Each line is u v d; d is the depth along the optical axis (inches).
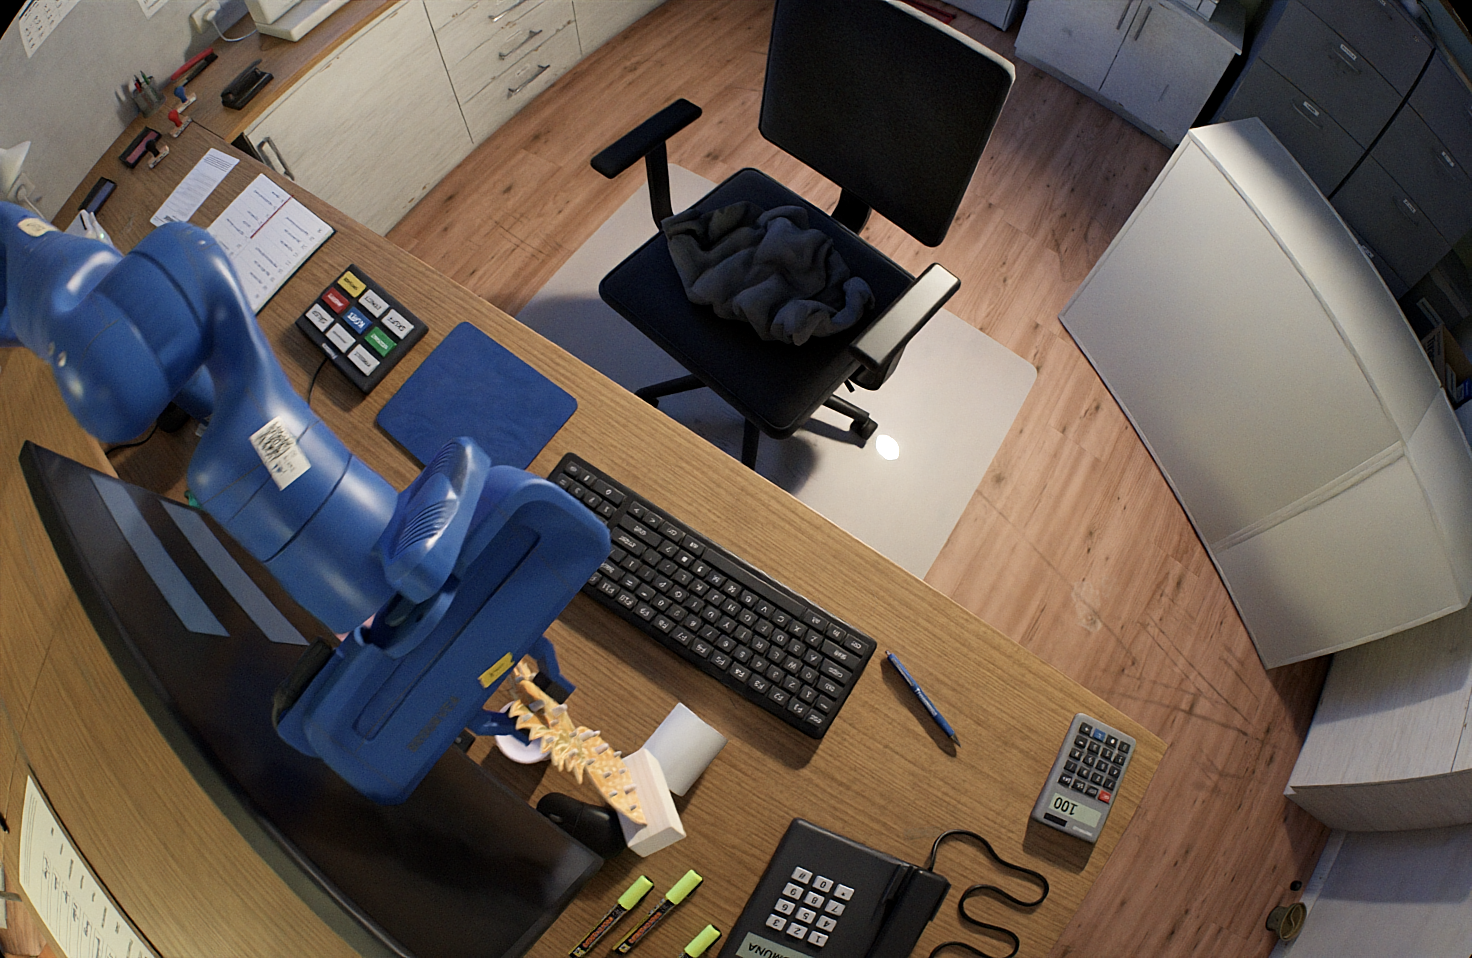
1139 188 79.90
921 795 30.79
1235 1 64.57
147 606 14.39
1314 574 50.17
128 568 14.95
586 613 33.20
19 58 22.28
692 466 35.50
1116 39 71.88
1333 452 44.00
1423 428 36.55
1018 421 68.57
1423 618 37.35
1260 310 46.23
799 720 31.13
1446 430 36.88
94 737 17.52
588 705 31.88
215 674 14.80
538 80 76.91
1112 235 76.84
